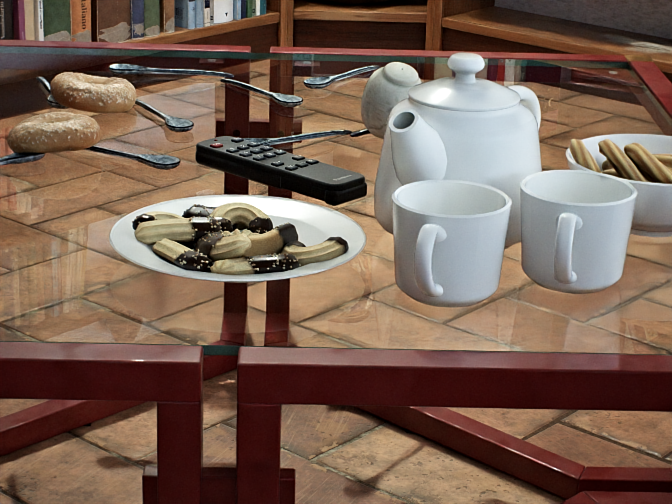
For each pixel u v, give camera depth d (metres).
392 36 3.556
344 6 3.575
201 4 3.310
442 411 1.807
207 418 1.847
